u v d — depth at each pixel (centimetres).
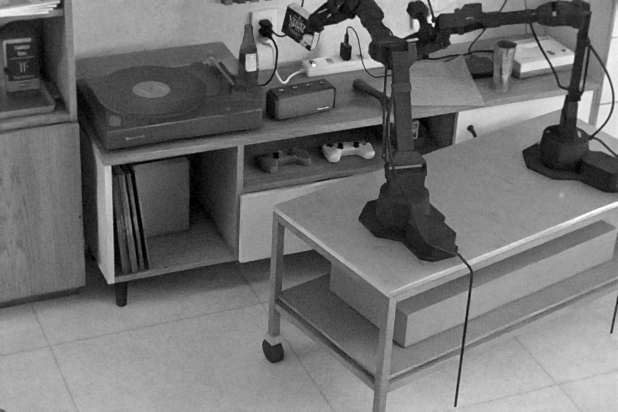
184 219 404.2
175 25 393.6
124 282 389.5
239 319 391.5
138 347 378.0
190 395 361.6
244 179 389.6
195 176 418.7
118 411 354.7
